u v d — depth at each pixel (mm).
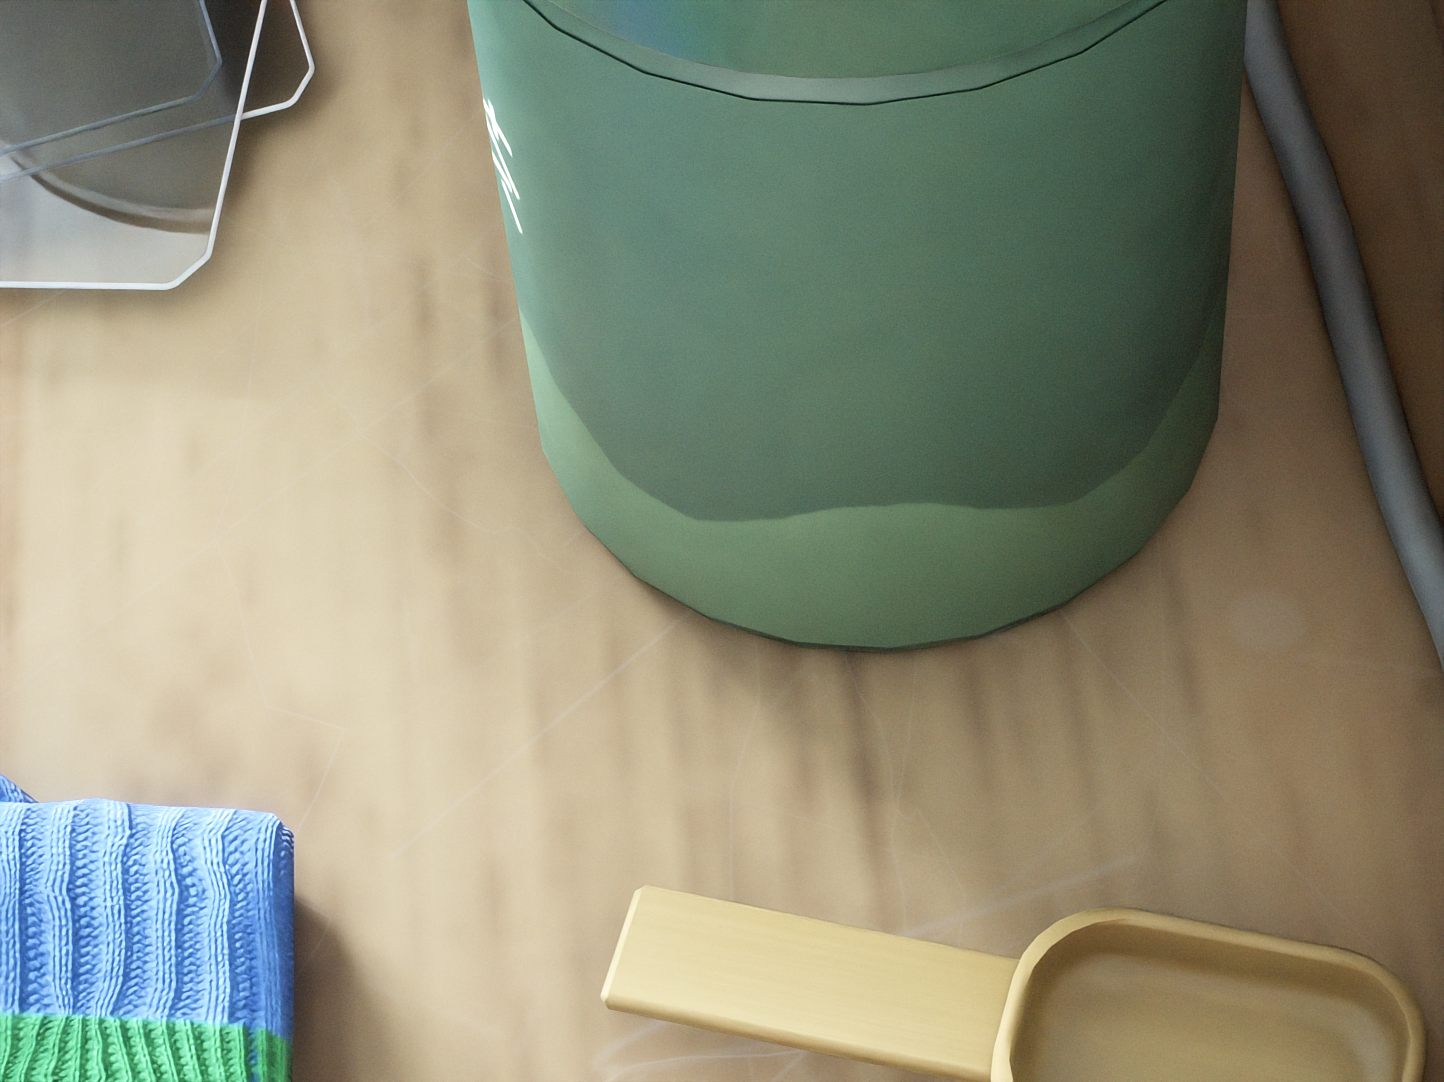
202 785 378
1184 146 336
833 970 352
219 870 360
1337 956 347
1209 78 333
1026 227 328
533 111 333
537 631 387
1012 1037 345
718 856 369
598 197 334
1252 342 403
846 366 341
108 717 384
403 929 367
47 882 358
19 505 400
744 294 334
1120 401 359
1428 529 380
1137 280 345
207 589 392
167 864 360
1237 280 408
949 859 368
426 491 398
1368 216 412
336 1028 361
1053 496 365
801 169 318
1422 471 387
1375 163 417
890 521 361
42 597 393
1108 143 325
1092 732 375
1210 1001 354
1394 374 399
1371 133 419
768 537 366
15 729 383
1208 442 395
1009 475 358
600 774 376
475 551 393
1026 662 381
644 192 328
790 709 379
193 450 403
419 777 377
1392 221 411
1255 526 389
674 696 381
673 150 321
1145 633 382
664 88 314
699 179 323
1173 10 318
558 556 392
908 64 306
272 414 405
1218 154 347
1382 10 430
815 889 367
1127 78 320
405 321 412
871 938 353
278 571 393
